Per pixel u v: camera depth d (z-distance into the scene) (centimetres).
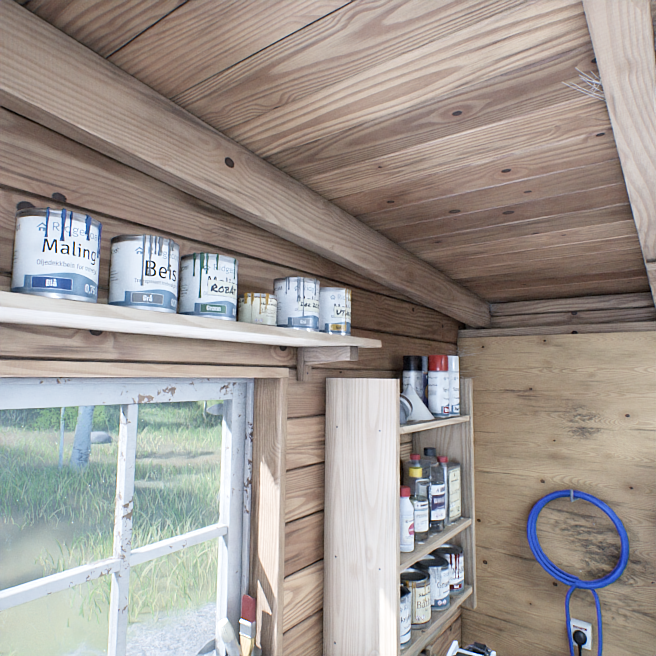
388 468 117.3
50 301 56.3
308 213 109.7
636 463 167.4
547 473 183.9
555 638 177.4
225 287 83.5
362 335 147.6
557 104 76.6
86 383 88.7
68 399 85.9
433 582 137.9
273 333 87.0
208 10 61.7
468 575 154.9
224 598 113.3
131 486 95.3
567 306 194.9
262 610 113.0
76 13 63.5
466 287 189.7
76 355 77.2
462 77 71.3
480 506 197.6
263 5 60.4
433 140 88.4
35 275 59.6
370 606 116.9
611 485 171.2
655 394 165.9
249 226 110.3
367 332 150.1
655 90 54.1
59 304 57.1
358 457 122.6
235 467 117.0
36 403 81.6
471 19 60.7
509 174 99.1
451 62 68.4
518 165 95.3
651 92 54.1
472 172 99.2
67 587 84.7
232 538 115.1
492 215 120.0
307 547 121.3
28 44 62.9
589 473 175.6
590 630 167.9
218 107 82.1
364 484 120.8
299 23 62.9
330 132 87.7
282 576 112.5
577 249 140.2
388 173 101.7
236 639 107.1
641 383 168.6
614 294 185.7
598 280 169.9
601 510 172.4
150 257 71.8
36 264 59.7
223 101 80.4
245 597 111.3
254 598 114.8
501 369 197.4
